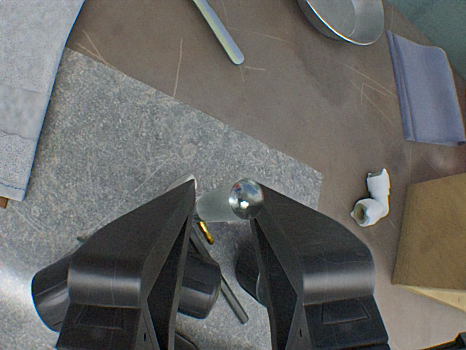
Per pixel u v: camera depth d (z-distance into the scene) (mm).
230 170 266
